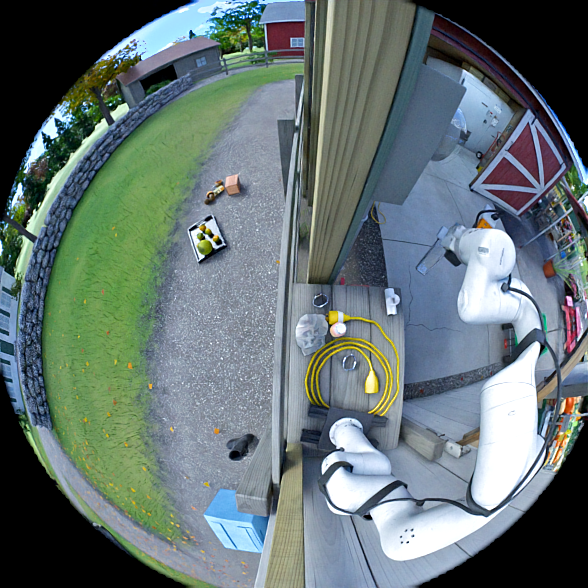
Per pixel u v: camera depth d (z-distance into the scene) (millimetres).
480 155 2673
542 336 97
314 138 1168
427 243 1901
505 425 80
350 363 698
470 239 216
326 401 658
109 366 1429
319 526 240
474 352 1553
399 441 713
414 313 1681
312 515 289
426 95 116
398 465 503
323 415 608
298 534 160
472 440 393
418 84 104
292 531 168
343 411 606
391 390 665
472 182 2209
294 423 633
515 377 100
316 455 593
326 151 244
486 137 2173
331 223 433
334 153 246
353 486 217
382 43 58
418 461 489
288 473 400
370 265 1812
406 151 224
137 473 1029
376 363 697
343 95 147
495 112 1240
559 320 1587
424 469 420
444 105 118
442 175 2322
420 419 936
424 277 1784
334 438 568
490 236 165
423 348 1588
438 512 75
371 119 177
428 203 2086
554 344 1442
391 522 115
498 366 1487
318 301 763
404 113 150
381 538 93
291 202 619
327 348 714
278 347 490
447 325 1645
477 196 2268
